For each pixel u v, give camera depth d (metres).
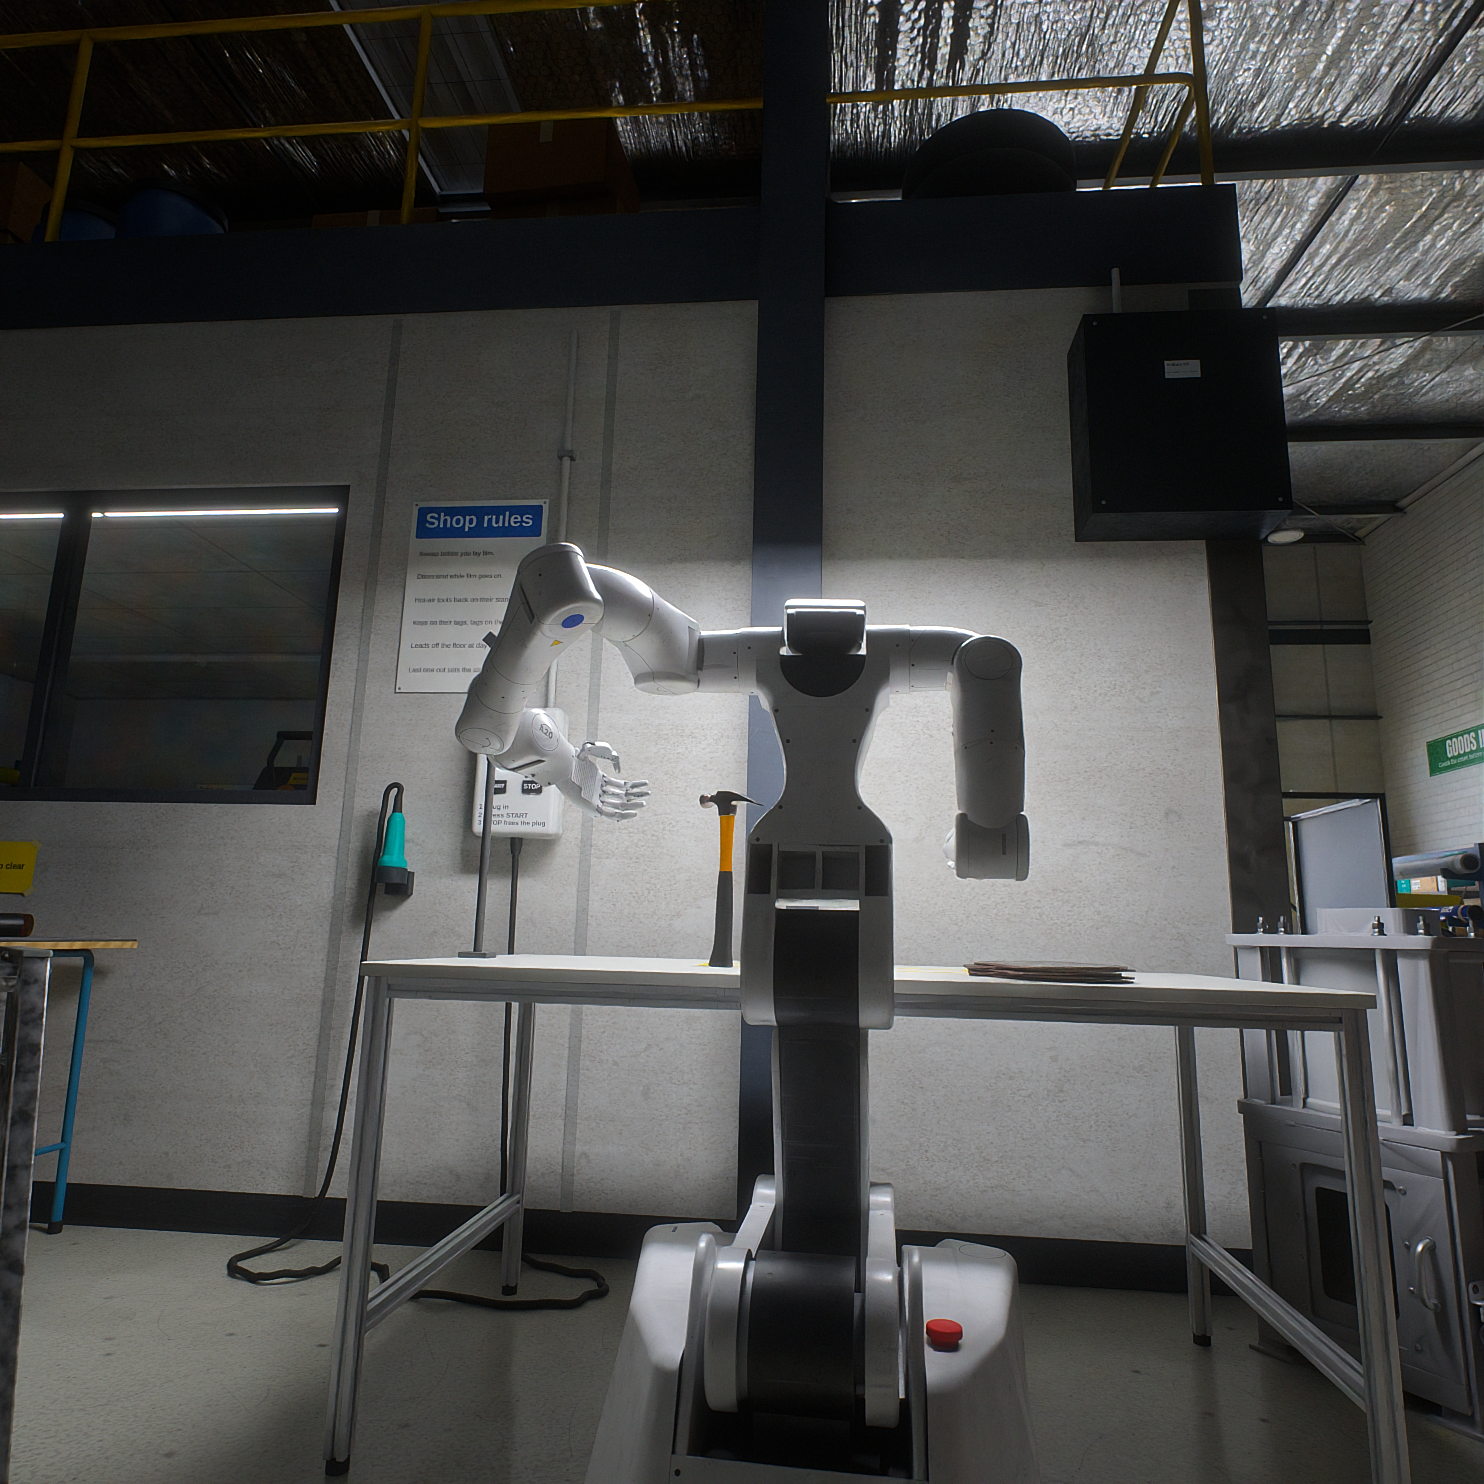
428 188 6.251
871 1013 1.269
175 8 4.930
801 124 2.993
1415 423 8.916
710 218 3.103
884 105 5.466
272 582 5.617
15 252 3.346
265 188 6.274
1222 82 5.250
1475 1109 1.914
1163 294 2.908
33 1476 1.475
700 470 2.946
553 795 2.691
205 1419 1.657
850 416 2.932
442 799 2.827
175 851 2.876
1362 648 11.223
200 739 8.489
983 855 1.266
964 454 2.873
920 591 2.806
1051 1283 2.421
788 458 2.785
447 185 6.238
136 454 3.151
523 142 3.797
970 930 2.612
